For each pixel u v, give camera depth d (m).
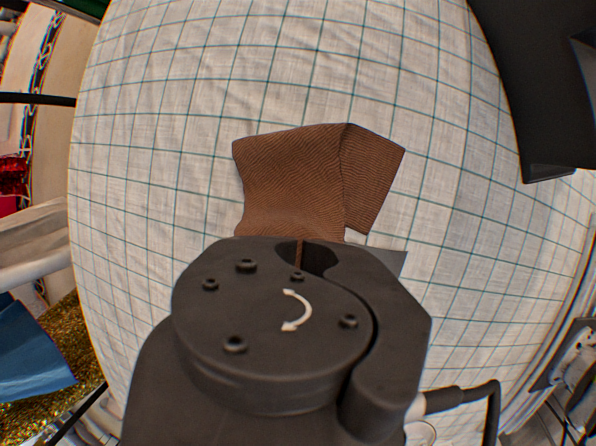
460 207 0.199
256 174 0.210
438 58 0.171
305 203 0.203
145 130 0.224
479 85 0.170
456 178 0.194
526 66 0.115
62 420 2.105
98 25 0.451
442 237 0.207
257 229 0.168
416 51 0.174
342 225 0.188
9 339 0.253
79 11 0.336
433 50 0.170
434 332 0.228
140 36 0.201
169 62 0.205
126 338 0.299
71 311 0.719
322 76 0.193
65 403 0.351
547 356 0.186
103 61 0.213
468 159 0.188
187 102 0.213
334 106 0.197
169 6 0.189
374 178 0.202
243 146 0.202
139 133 0.226
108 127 0.230
